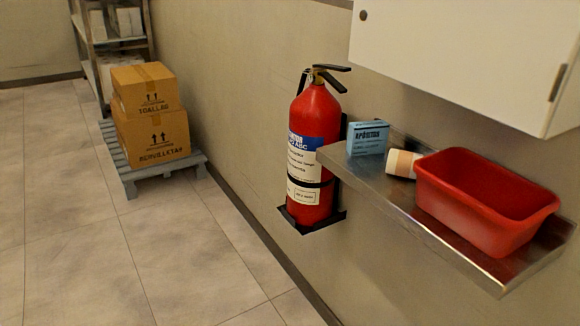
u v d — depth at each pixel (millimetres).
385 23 709
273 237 1837
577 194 645
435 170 768
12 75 3698
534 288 750
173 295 1641
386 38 715
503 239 601
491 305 847
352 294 1342
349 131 908
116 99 2295
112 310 1561
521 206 690
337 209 1298
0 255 1810
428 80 656
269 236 1860
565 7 459
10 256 1804
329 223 1222
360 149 913
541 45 489
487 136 765
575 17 453
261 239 1948
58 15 3692
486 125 762
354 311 1357
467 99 600
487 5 537
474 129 787
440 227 698
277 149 1583
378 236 1141
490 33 543
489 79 561
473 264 621
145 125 2156
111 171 2475
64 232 1959
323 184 1137
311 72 1004
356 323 1364
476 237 643
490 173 734
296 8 1232
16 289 1641
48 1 3603
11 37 3572
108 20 3441
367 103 1046
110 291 1645
